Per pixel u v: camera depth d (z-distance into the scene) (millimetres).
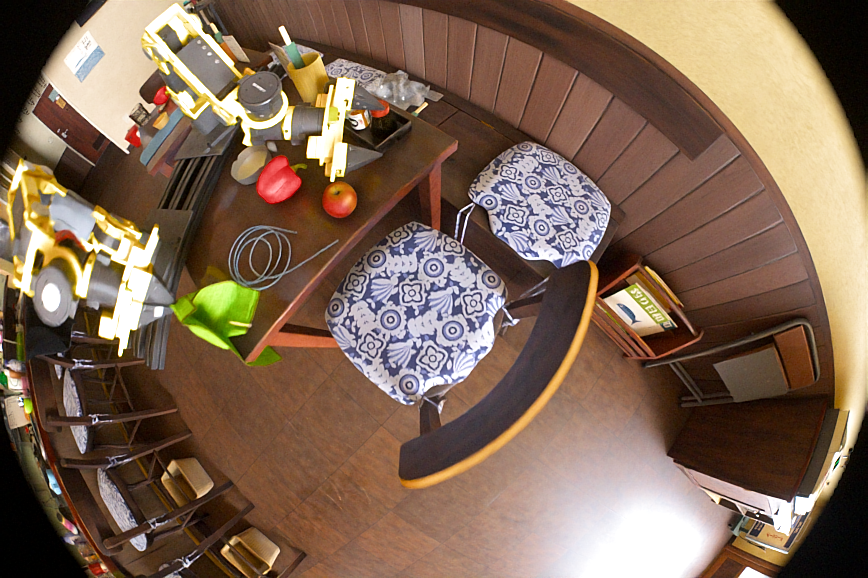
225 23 1182
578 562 845
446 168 799
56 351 367
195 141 494
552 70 544
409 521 951
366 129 514
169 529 565
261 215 485
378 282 674
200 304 376
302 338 637
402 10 613
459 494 979
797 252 253
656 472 939
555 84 579
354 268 691
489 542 915
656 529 840
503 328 943
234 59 623
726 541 633
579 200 738
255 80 244
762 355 449
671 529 820
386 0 575
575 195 741
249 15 970
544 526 922
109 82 725
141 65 963
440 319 653
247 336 436
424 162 498
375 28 754
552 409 1048
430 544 920
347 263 1193
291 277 457
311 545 906
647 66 335
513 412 335
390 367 632
